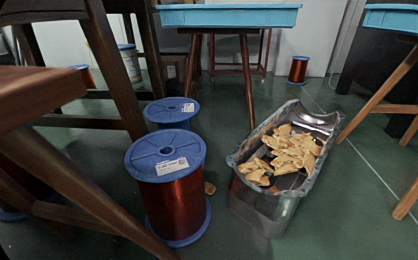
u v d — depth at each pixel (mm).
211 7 681
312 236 545
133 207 631
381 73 1052
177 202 440
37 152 194
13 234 546
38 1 340
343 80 1418
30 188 596
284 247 520
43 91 176
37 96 171
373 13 655
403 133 945
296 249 515
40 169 200
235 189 561
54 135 1004
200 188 487
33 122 745
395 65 960
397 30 567
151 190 415
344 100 1382
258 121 1121
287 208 485
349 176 743
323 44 1718
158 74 878
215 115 1188
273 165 643
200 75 1929
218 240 538
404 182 713
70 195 233
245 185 539
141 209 624
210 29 831
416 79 842
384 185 702
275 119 807
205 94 1487
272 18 676
